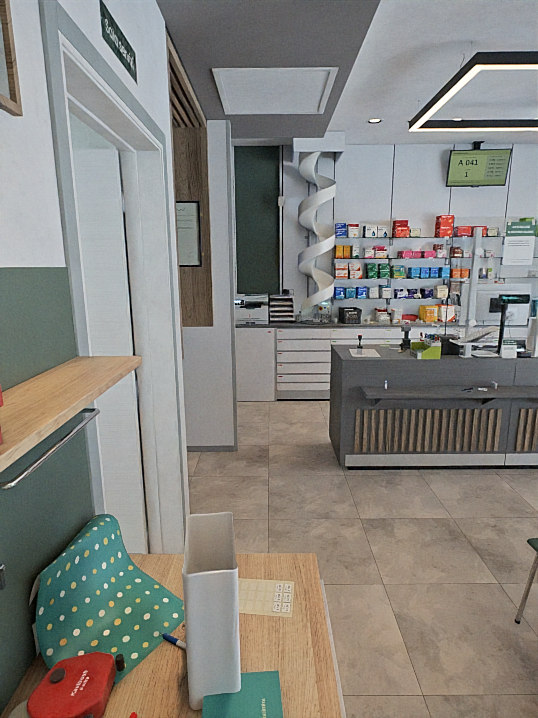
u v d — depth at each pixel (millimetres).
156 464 2158
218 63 2391
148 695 751
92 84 1179
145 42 1666
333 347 3736
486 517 2859
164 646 847
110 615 902
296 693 753
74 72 1106
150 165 1875
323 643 852
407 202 5267
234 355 3706
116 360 962
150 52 1735
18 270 777
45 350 868
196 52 2266
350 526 2770
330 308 5538
